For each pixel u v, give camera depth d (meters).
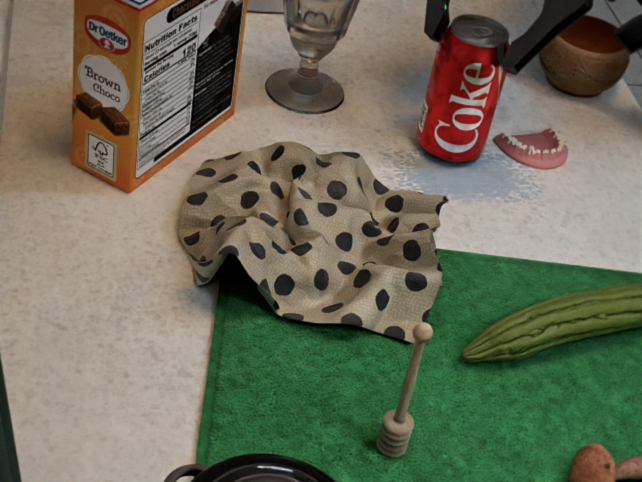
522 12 1.274
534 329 0.842
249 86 1.089
